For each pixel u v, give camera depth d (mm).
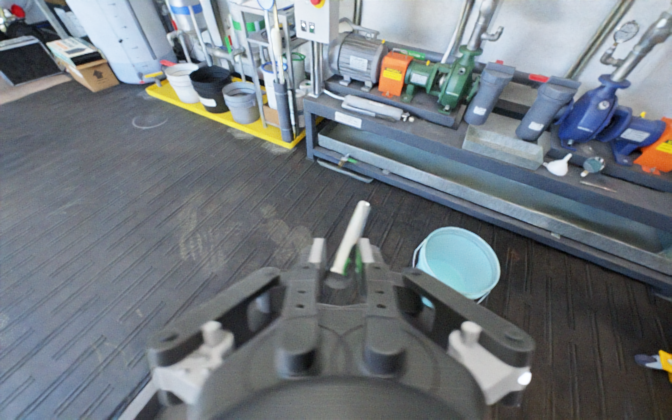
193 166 1732
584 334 1155
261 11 1373
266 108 1885
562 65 1401
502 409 970
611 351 1115
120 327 1090
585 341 1137
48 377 971
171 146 1854
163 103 2209
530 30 1366
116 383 968
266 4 1326
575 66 1378
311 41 1317
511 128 1737
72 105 2129
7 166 1656
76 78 2357
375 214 1539
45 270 1233
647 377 1059
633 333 1167
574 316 1205
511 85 1572
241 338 109
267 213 1508
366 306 95
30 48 2233
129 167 1699
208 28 2138
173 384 84
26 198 1500
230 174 1699
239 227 1437
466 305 103
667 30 871
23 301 1139
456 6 1439
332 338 87
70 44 2187
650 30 909
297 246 1377
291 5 1458
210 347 91
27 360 1002
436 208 1591
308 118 1574
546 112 1185
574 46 1330
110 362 1010
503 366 84
